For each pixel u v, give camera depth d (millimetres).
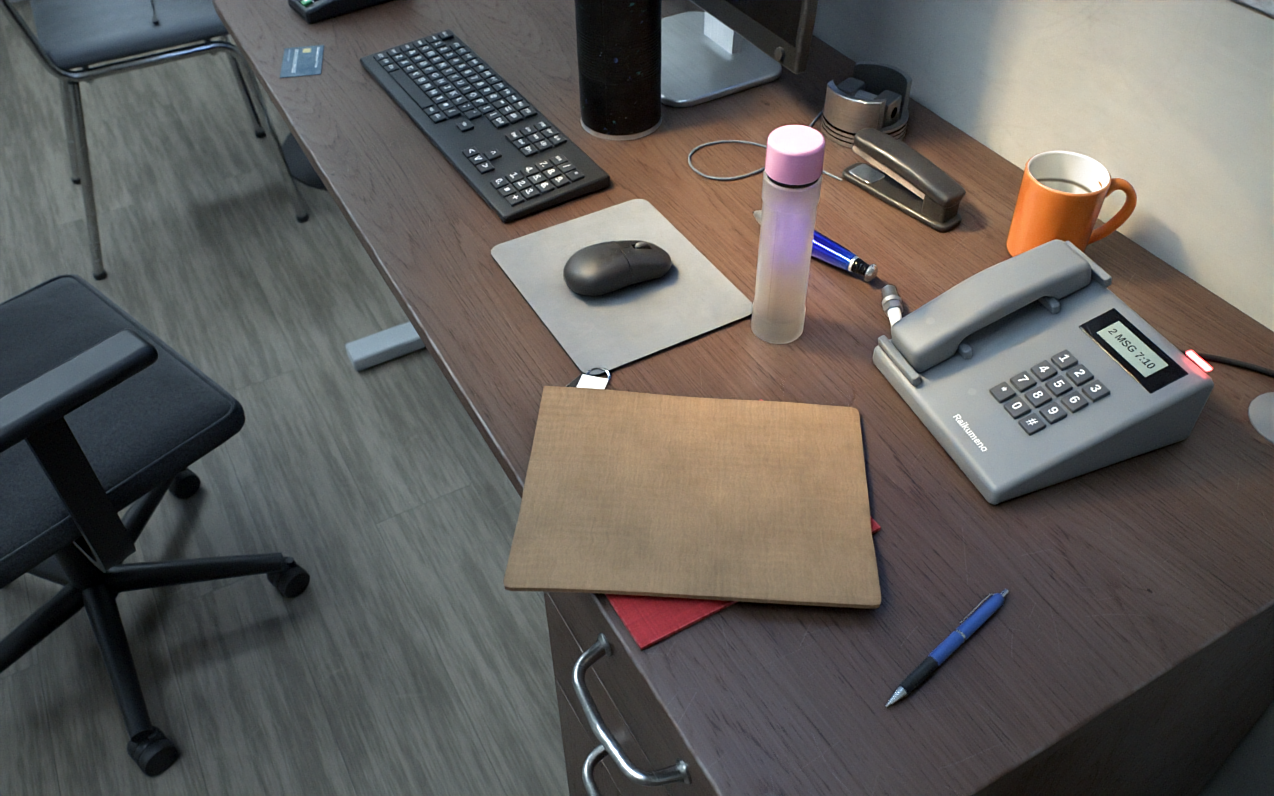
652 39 1192
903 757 692
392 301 2219
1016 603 776
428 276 1075
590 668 974
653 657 750
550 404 918
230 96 2878
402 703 1541
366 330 2152
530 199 1150
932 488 858
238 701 1549
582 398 922
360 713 1531
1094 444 835
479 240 1119
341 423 1961
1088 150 1125
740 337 997
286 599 1678
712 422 905
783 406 918
